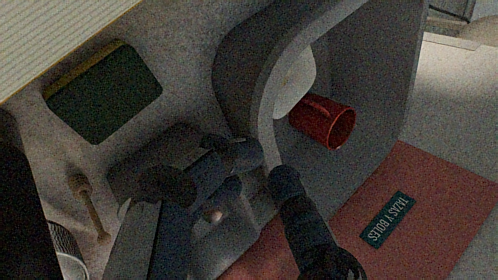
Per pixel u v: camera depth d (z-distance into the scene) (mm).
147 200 76
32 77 77
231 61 336
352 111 493
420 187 521
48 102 250
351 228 500
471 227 453
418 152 572
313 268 110
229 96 349
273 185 144
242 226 522
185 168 93
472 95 646
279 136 544
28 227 146
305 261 113
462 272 420
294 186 138
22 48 73
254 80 292
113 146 341
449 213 477
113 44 281
